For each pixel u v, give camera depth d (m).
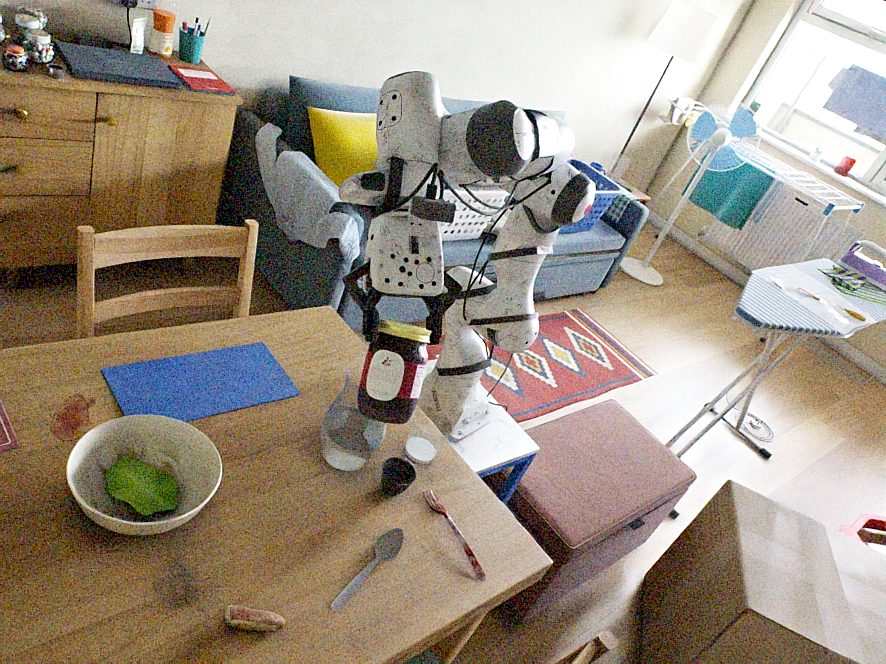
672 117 4.783
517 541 1.252
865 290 2.818
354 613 1.024
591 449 2.157
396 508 1.216
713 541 1.970
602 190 3.632
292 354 1.461
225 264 3.002
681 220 5.399
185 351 1.355
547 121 1.020
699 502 2.798
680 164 5.341
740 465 3.128
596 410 2.347
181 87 2.317
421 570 1.128
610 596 2.229
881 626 1.766
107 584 0.932
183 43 2.488
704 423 3.319
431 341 0.899
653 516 2.193
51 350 1.236
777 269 2.648
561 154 1.171
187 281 2.808
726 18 4.720
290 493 1.162
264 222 2.839
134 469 1.049
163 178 2.440
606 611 2.173
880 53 4.425
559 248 3.416
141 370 1.269
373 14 3.017
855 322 2.455
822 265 2.920
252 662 0.915
